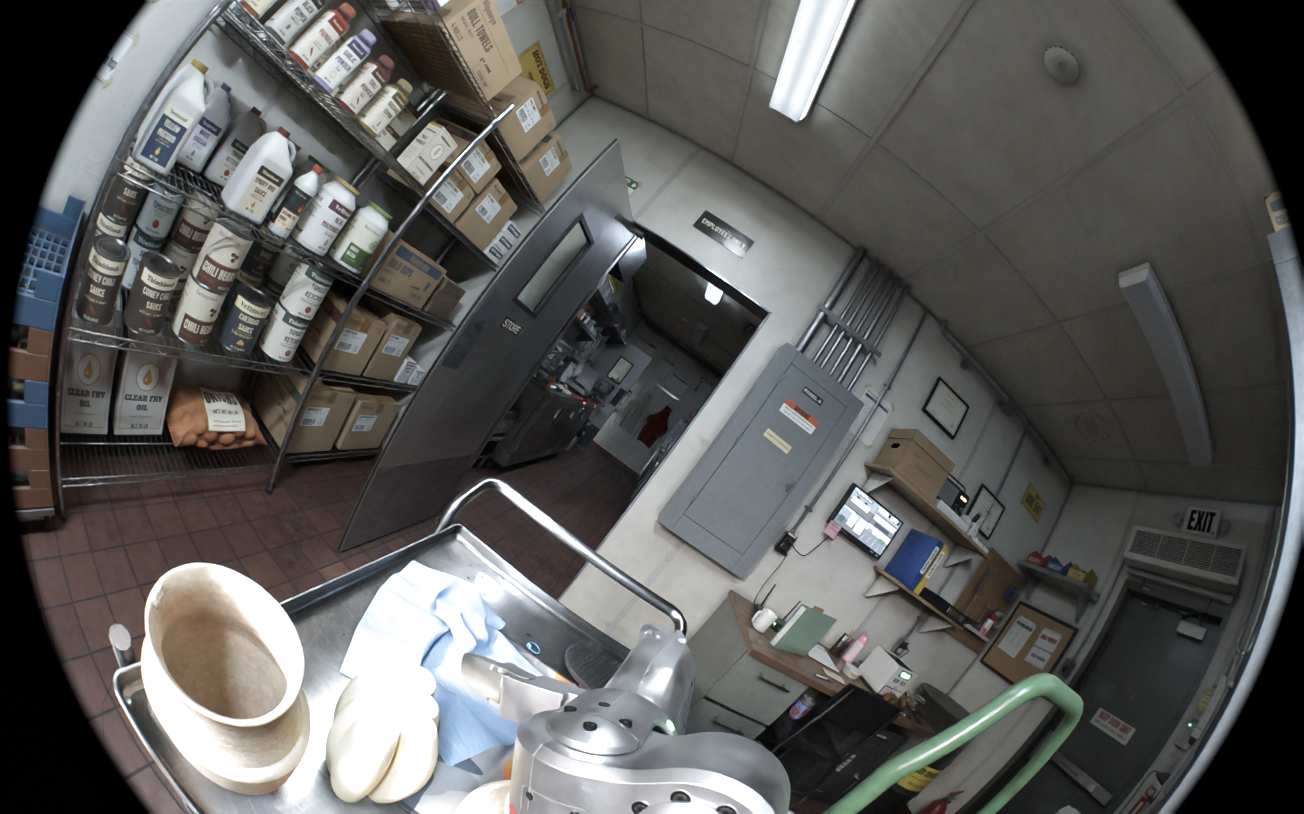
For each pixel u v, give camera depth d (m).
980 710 0.214
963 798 1.086
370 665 0.261
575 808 0.081
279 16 0.271
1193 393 0.571
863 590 1.960
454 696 0.282
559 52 1.606
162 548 0.477
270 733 0.077
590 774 0.088
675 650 0.202
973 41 0.589
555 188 2.094
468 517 2.366
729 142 1.905
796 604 1.852
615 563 1.993
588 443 6.960
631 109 2.086
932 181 1.246
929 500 1.717
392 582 0.390
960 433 1.989
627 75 1.777
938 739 0.217
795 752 1.626
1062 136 0.609
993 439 1.981
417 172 1.083
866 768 1.417
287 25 0.309
